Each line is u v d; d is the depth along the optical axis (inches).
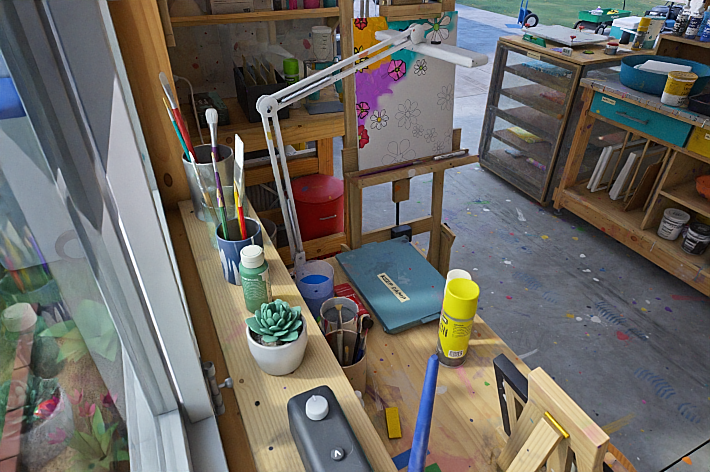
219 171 35.51
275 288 31.21
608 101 93.76
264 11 76.16
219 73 90.34
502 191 124.93
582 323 84.30
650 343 80.52
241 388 24.57
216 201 36.71
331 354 26.57
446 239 80.66
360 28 57.44
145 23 32.58
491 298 89.53
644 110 87.50
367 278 46.17
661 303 89.03
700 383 73.67
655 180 97.81
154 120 36.25
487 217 113.89
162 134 37.08
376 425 34.07
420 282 45.78
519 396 22.73
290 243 44.30
